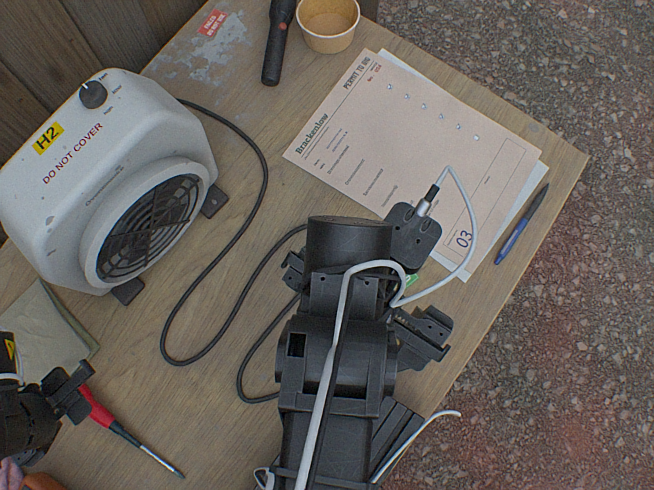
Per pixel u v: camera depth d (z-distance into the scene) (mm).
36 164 522
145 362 715
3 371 432
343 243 396
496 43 1823
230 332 724
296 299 727
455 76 809
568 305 1604
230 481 677
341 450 315
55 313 718
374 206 760
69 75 752
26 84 687
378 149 780
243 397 698
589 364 1561
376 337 347
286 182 772
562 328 1587
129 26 801
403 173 771
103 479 677
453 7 1862
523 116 793
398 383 705
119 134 527
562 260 1638
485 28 1838
